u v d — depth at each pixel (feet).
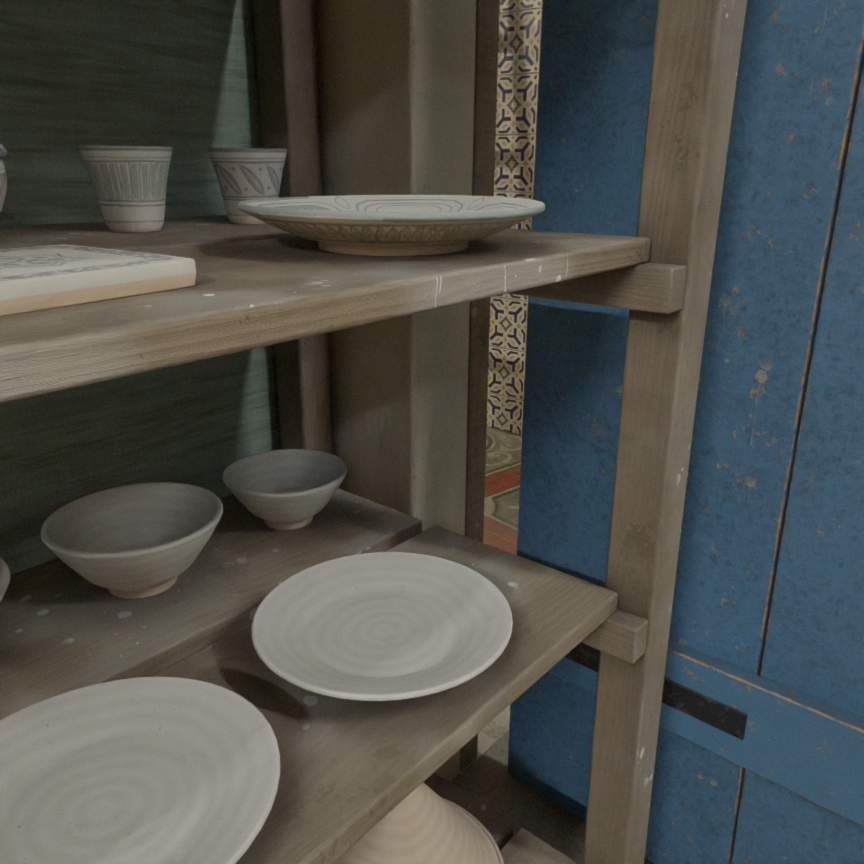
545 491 3.032
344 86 2.639
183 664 1.869
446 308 2.820
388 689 1.657
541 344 2.881
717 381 2.480
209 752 1.526
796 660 2.534
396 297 1.226
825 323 2.236
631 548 2.144
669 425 1.985
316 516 2.631
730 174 2.307
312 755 1.588
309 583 2.075
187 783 1.464
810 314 2.256
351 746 1.611
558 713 3.268
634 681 2.247
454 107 2.626
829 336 2.237
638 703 2.257
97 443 2.499
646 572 2.132
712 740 2.735
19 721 1.562
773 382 2.368
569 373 2.832
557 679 3.226
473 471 3.181
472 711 1.713
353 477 3.103
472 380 3.041
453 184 2.705
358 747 1.609
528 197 7.282
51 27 2.149
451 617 1.983
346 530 2.533
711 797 2.873
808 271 2.232
